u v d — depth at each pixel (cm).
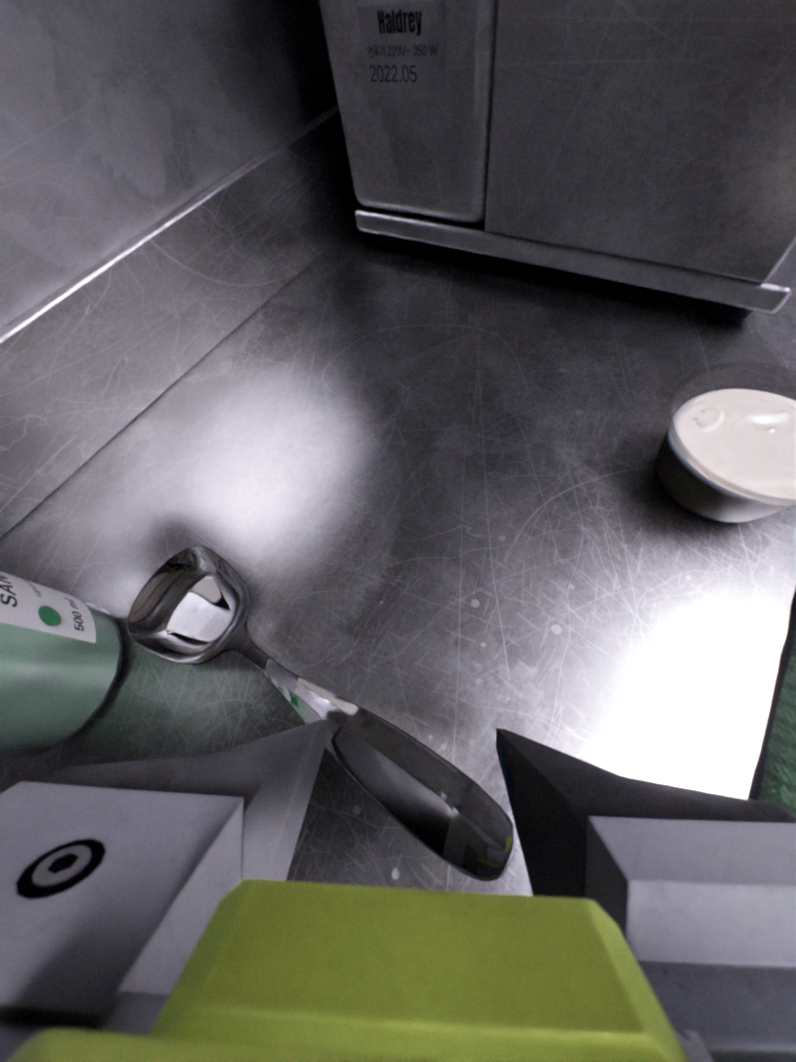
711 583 17.2
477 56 20.5
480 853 8.9
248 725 16.8
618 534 18.8
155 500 23.6
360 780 10.9
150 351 26.4
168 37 21.0
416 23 20.6
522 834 8.6
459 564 19.1
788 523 18.0
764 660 15.5
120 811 5.4
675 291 24.2
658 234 22.4
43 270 21.0
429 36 20.8
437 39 20.7
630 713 15.2
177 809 5.5
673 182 20.3
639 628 16.7
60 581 21.7
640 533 18.7
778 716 14.3
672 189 20.5
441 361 26.2
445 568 19.1
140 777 6.5
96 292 22.4
